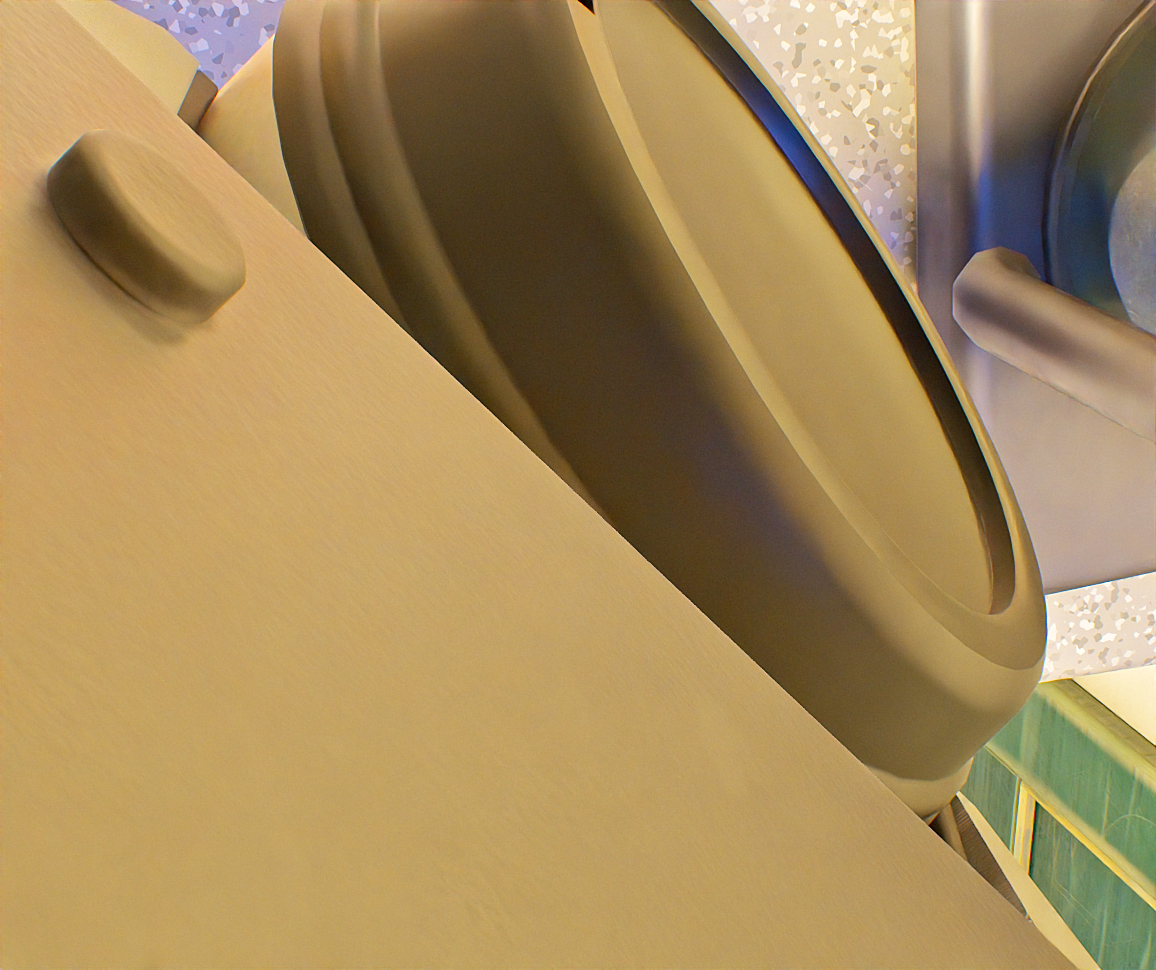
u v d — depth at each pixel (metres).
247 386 0.059
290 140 0.114
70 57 0.066
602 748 0.061
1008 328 0.425
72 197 0.057
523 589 0.065
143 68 0.111
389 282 0.109
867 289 0.155
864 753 0.119
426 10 0.118
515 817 0.053
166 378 0.055
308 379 0.063
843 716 0.116
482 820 0.052
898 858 0.076
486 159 0.110
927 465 0.142
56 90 0.063
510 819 0.053
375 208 0.111
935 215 0.509
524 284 0.108
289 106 0.116
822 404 0.127
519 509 0.070
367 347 0.069
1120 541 0.541
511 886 0.051
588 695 0.063
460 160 0.111
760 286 0.128
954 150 0.496
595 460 0.108
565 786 0.057
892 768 0.122
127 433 0.051
